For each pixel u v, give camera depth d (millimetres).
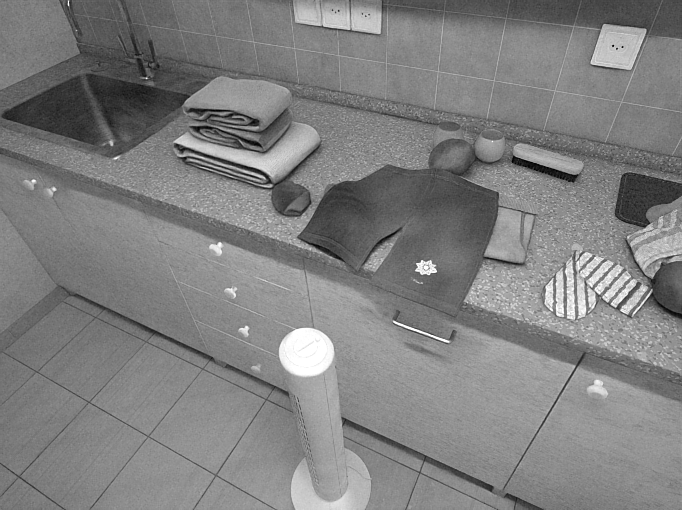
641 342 775
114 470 1537
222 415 1664
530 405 1012
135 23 1592
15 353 1888
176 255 1311
